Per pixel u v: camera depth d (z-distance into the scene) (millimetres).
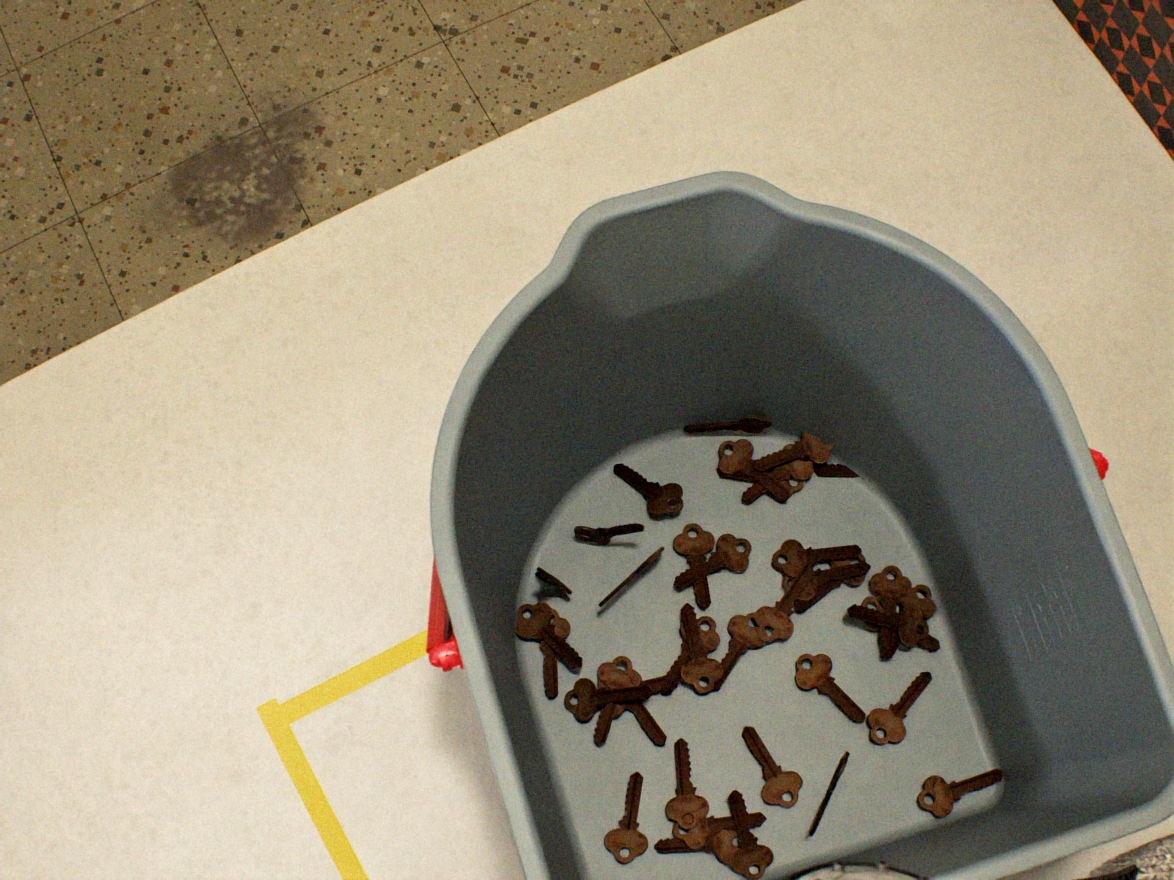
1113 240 1024
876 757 918
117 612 949
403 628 946
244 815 912
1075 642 751
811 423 947
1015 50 1068
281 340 1003
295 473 976
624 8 1915
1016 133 1048
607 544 958
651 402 922
